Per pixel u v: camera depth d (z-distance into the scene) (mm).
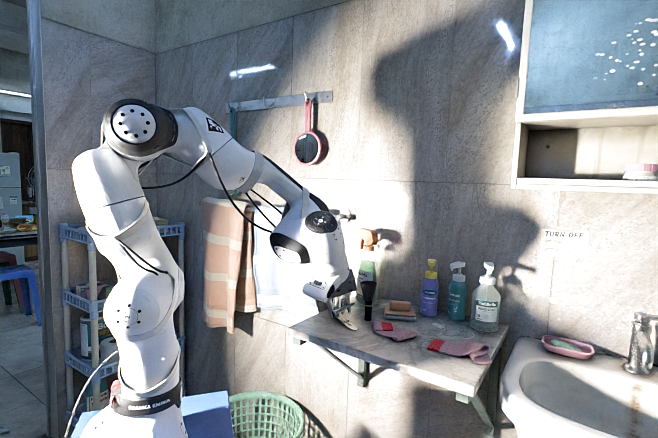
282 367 1539
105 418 741
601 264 918
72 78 1597
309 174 1396
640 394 803
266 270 1410
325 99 1329
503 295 1047
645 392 799
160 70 1870
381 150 1226
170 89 1835
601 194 909
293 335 959
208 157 759
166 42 1843
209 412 919
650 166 769
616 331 910
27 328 2889
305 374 1472
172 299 726
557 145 945
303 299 1322
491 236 1055
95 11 1657
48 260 1595
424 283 1083
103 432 721
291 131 1431
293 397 1516
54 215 1586
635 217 876
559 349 903
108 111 645
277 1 1439
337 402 1394
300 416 1389
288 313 1372
